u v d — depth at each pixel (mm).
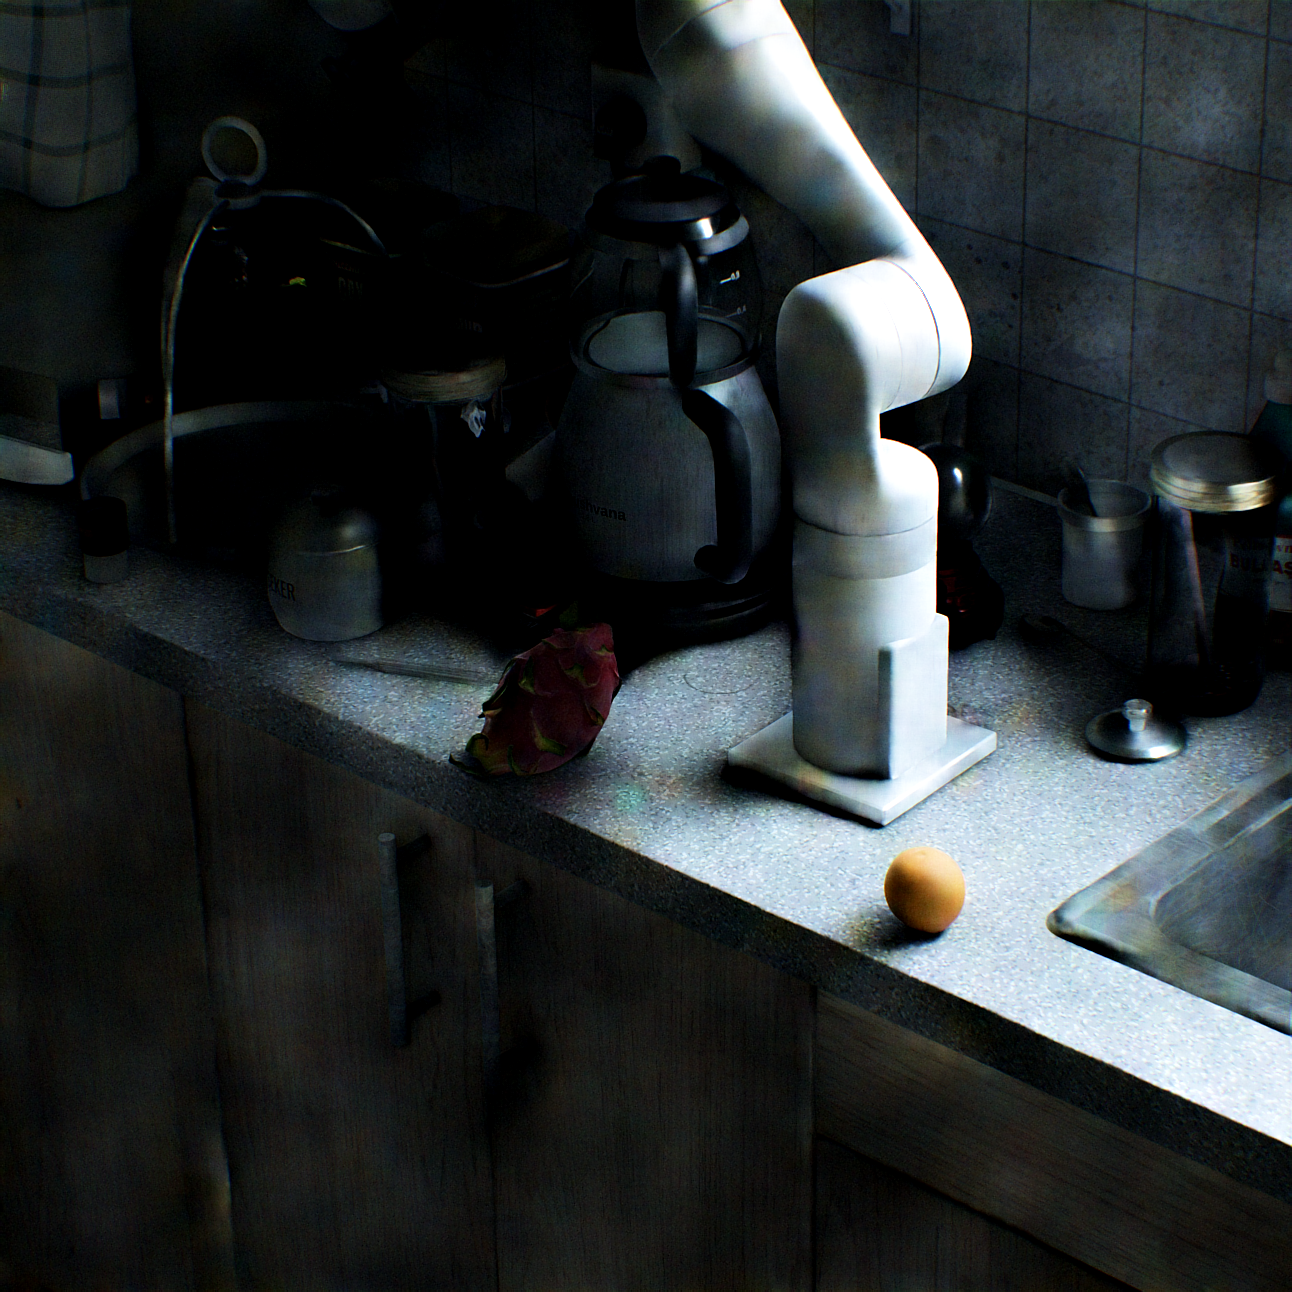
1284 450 2388
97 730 2707
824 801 2302
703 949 2312
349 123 3081
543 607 2502
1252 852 2272
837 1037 2253
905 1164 2253
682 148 2797
